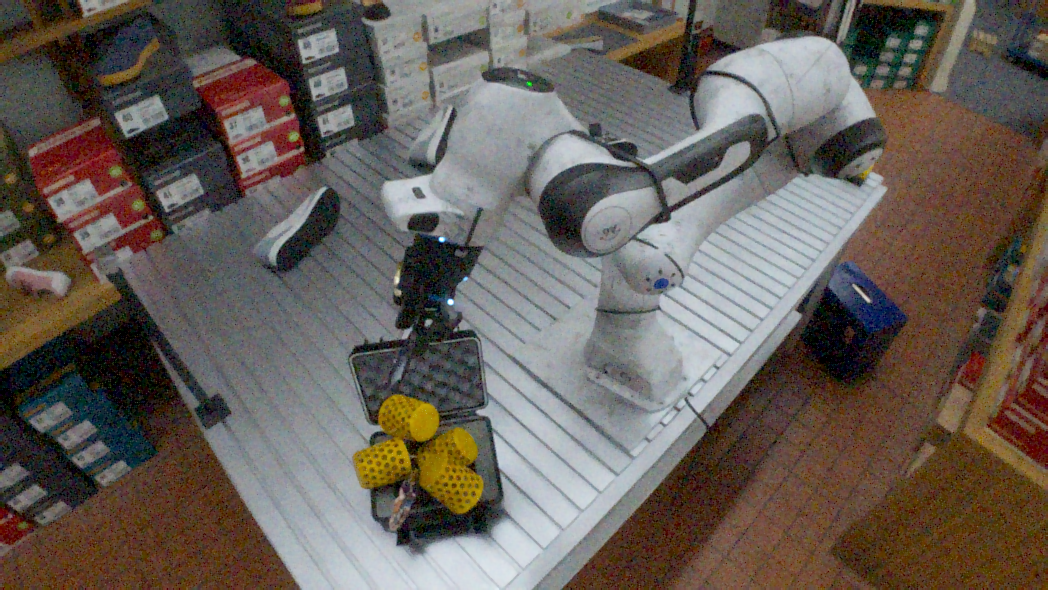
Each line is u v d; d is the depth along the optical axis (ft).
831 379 7.221
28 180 5.007
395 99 6.034
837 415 6.827
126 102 4.093
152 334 2.825
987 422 3.720
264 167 5.395
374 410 3.097
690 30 5.994
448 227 1.853
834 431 6.667
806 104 1.907
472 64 6.524
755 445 6.575
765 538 5.768
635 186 1.674
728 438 6.648
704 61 14.317
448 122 5.436
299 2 4.816
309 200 4.519
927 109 12.958
